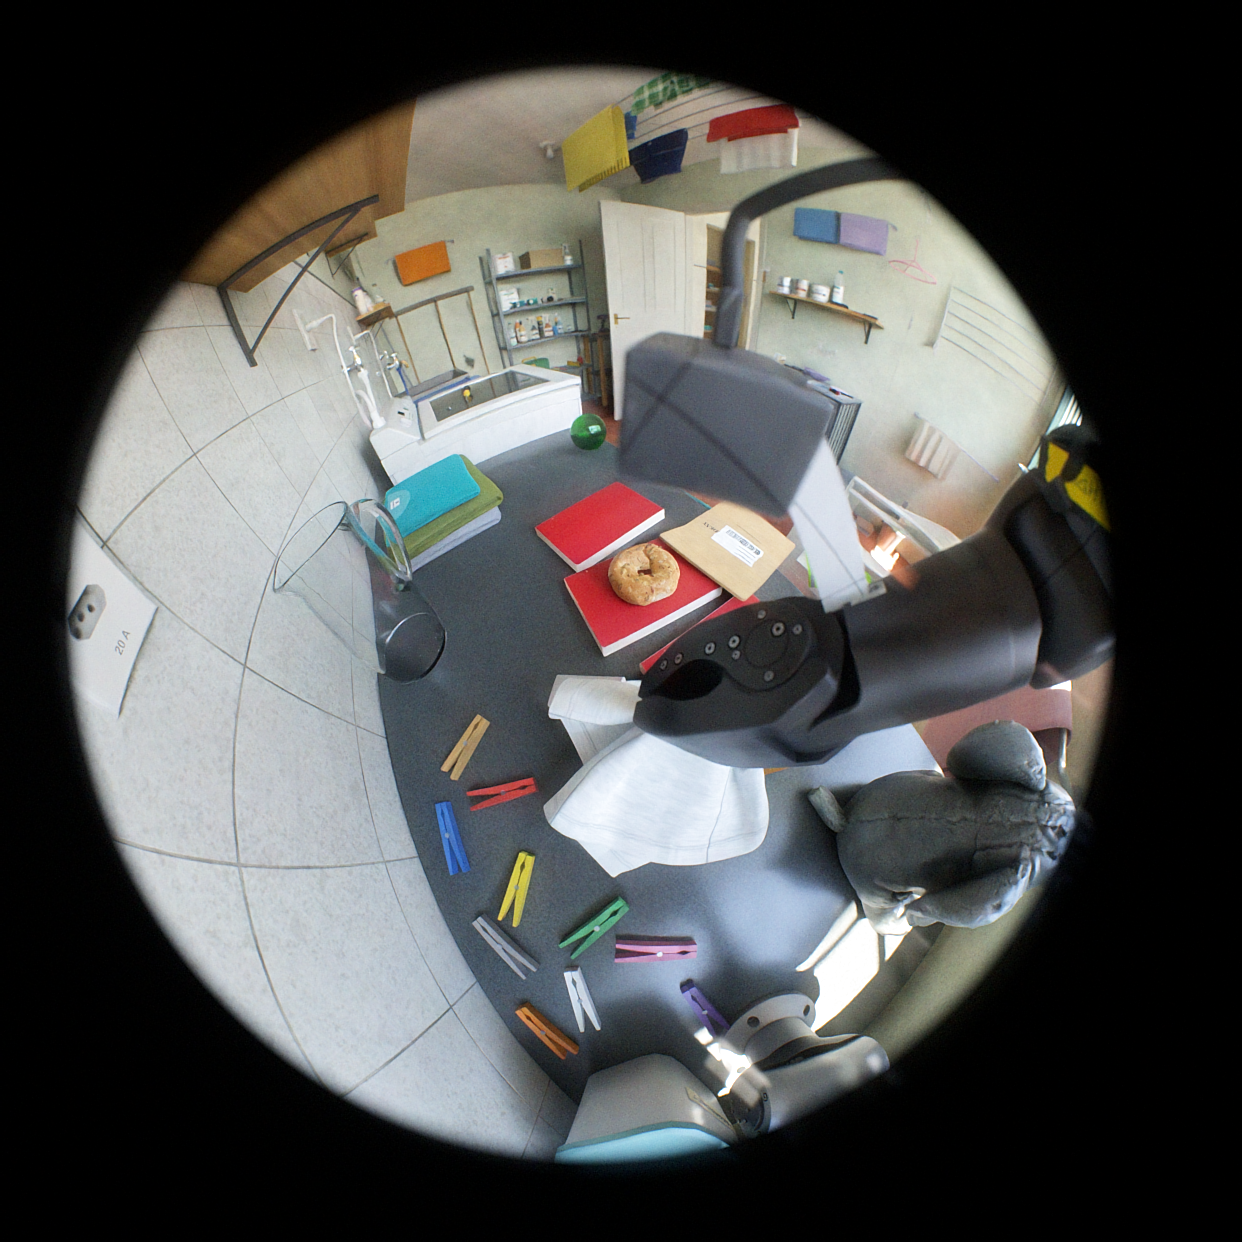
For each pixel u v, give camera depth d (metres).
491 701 0.316
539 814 0.247
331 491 0.388
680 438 0.056
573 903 0.196
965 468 0.713
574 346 2.571
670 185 0.889
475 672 0.338
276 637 0.181
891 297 0.536
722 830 0.216
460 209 0.953
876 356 0.890
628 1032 0.108
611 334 1.942
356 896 0.123
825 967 0.107
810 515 0.075
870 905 0.113
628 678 0.317
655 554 0.355
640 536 0.436
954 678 0.050
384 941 0.111
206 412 0.089
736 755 0.138
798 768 0.237
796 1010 0.079
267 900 0.056
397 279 1.233
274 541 0.209
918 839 0.096
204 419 0.088
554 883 0.208
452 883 0.206
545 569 0.417
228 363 0.102
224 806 0.065
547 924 0.184
